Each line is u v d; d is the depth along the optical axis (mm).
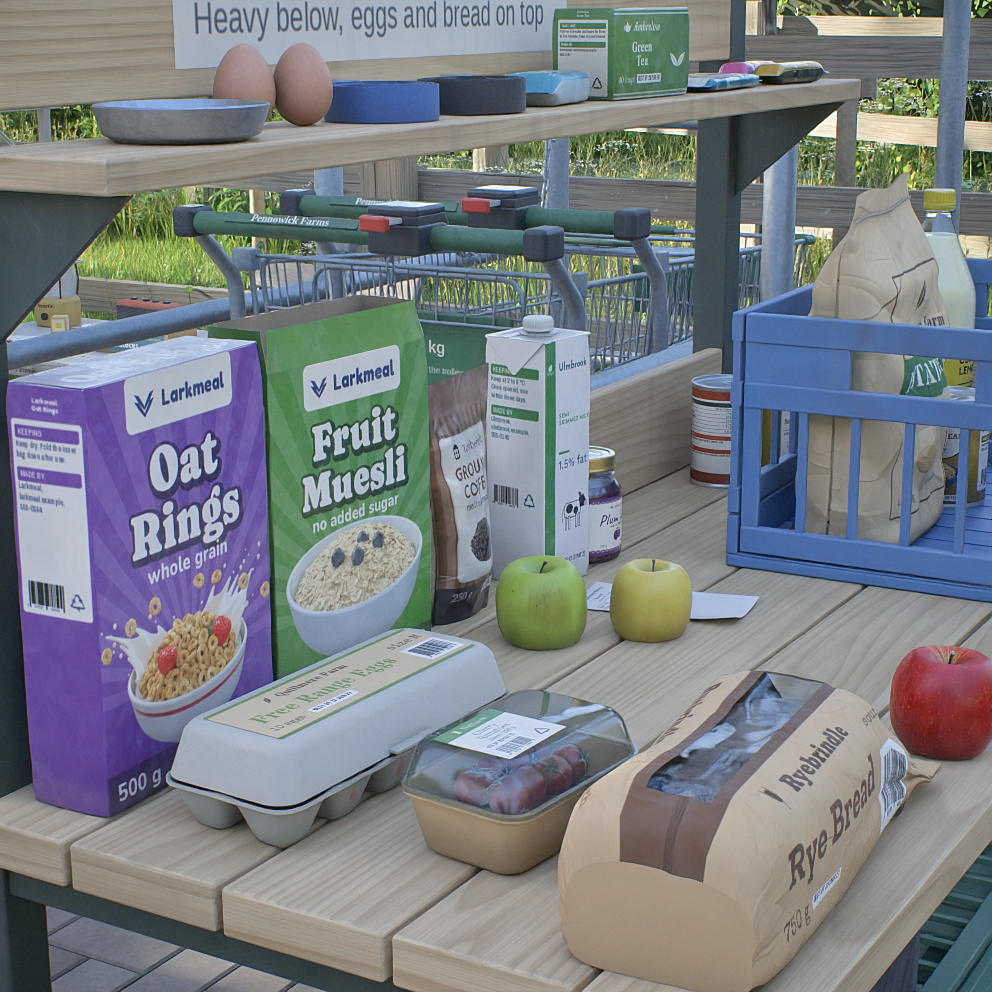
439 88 1465
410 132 1342
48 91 1221
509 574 1538
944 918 1847
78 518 1181
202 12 1339
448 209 2764
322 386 1389
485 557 1619
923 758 1321
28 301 1169
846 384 1676
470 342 2667
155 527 1233
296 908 1108
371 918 1094
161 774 1270
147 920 1218
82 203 1130
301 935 1108
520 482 1686
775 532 1738
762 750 1068
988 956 1794
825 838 1044
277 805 1159
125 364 1236
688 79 1806
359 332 1421
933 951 1856
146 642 1239
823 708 1140
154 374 1215
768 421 2107
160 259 9069
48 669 1221
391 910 1104
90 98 1255
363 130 1306
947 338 1622
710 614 1622
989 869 1978
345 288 3230
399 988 1122
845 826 1074
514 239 2432
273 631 1387
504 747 1143
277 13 1411
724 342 2185
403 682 1268
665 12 1707
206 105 1263
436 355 2700
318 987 1155
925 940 1807
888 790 1168
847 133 5452
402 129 1334
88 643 1201
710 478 2047
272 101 1322
